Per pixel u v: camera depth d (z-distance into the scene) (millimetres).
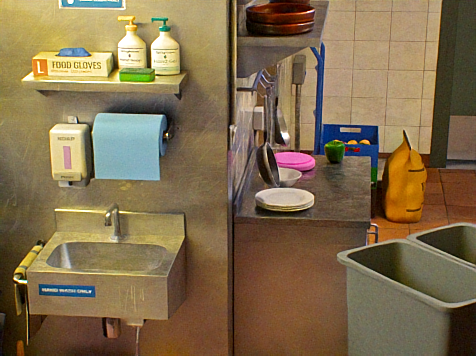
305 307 3966
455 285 3534
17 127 3647
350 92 6860
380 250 3666
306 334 4008
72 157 3562
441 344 3288
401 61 6749
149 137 3428
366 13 6658
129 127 3438
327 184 4179
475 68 6835
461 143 7030
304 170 4322
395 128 6919
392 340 3458
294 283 3934
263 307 3985
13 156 3689
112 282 3425
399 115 6883
